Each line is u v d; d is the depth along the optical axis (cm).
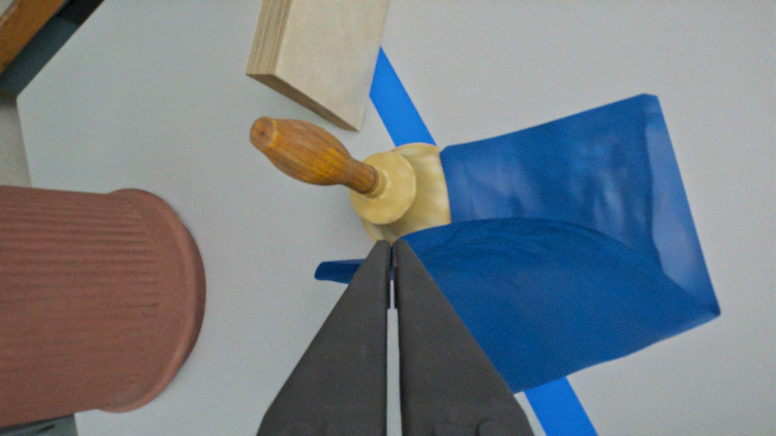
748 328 21.7
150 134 43.4
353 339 9.1
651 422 23.0
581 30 26.9
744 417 21.3
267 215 35.7
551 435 24.9
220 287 37.0
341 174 19.5
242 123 38.2
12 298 24.8
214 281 37.4
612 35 26.1
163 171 41.9
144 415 39.1
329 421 6.7
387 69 32.5
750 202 22.3
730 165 22.8
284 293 34.1
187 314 34.0
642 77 25.1
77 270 28.2
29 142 53.3
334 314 10.2
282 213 35.1
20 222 26.8
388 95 32.2
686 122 23.9
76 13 58.9
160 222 35.5
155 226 34.8
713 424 21.8
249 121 37.9
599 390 24.2
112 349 30.0
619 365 23.9
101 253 29.8
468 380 7.6
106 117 47.0
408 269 13.0
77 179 47.9
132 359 31.5
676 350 22.9
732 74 23.2
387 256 14.5
